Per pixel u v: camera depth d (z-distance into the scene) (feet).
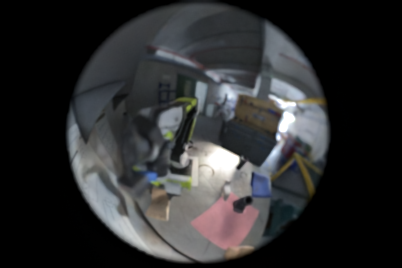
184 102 0.749
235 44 2.423
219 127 10.684
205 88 13.196
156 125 0.321
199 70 8.824
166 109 0.451
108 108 0.731
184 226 0.368
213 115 14.981
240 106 4.958
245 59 4.044
